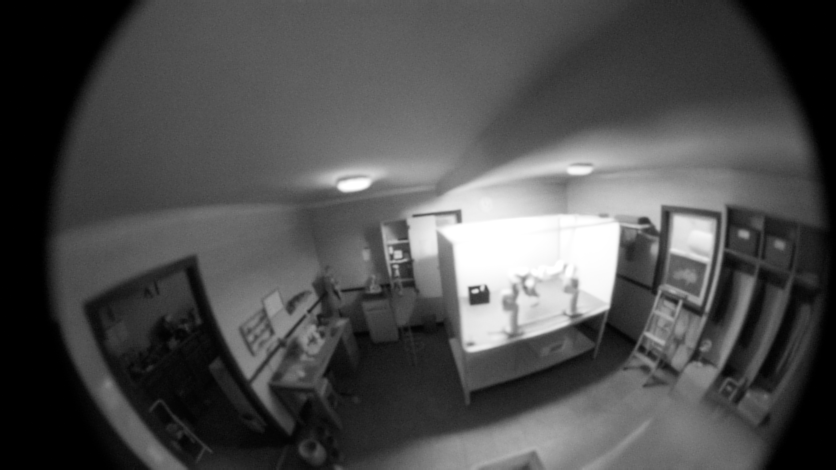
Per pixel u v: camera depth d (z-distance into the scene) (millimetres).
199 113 201
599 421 1266
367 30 210
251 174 756
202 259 956
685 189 1183
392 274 3276
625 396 1387
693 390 133
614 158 1284
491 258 2700
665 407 149
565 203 3398
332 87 352
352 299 3291
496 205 3251
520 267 2792
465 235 2586
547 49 265
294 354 1840
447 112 602
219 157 443
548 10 159
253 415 1321
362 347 2821
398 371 2544
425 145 969
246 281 1454
